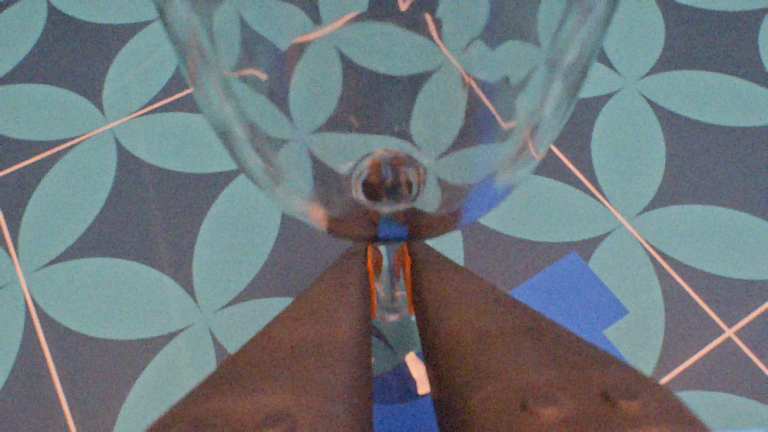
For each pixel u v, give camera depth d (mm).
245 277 213
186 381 194
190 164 238
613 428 57
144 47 271
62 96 257
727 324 201
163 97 256
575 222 222
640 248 216
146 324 204
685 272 211
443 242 218
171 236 221
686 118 246
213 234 222
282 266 215
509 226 221
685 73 258
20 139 245
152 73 263
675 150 238
